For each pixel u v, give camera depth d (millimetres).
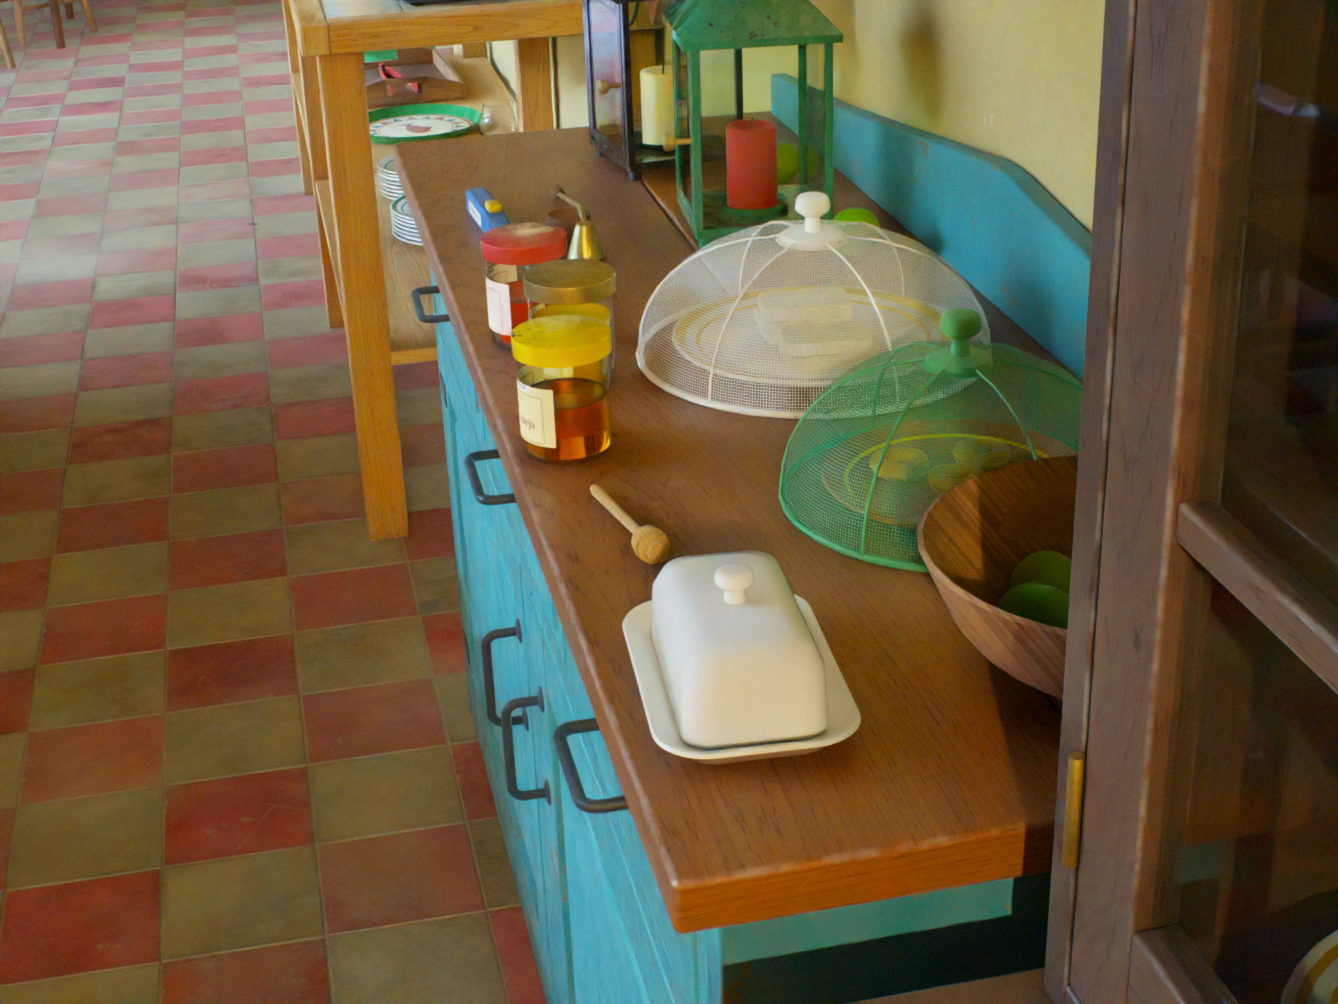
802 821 1029
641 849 1246
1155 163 727
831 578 1282
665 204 2084
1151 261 741
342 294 3185
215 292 4624
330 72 3014
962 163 1791
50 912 2419
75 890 2461
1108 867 857
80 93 6643
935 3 1875
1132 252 756
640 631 1202
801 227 1629
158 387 4065
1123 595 806
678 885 985
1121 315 774
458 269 1901
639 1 2074
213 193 5419
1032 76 1664
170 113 6321
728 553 1188
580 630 1229
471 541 2330
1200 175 698
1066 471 1235
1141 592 788
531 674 1823
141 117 6285
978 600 1065
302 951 2336
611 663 1188
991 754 1082
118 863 2512
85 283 4722
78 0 7567
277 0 8119
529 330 1453
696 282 1749
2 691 2927
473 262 1920
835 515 1369
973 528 1201
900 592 1261
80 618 3134
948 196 1839
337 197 3098
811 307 1534
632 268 1887
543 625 1676
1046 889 1079
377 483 3317
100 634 3083
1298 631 671
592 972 1657
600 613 1247
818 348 1521
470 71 5156
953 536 1183
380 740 2770
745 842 1013
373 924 2381
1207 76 683
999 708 1126
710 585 1146
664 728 1095
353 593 3186
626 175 2193
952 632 1210
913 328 1680
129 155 5840
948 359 1340
